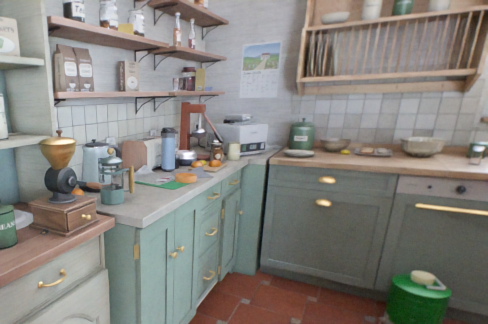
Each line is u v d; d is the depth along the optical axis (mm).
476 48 2013
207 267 2119
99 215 1309
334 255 2265
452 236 1898
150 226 1361
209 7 2871
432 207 1861
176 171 2014
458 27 2096
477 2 2012
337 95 2524
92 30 1450
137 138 2244
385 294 2207
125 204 1434
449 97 2196
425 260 1995
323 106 2592
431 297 1764
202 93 2519
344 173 2102
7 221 1018
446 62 2165
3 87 1359
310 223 2296
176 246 1609
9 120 1405
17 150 1435
